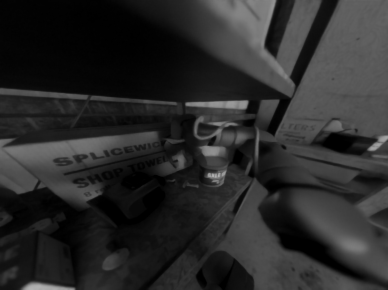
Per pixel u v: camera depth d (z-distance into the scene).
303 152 0.904
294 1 0.995
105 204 0.200
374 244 0.085
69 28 0.052
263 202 0.151
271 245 0.845
